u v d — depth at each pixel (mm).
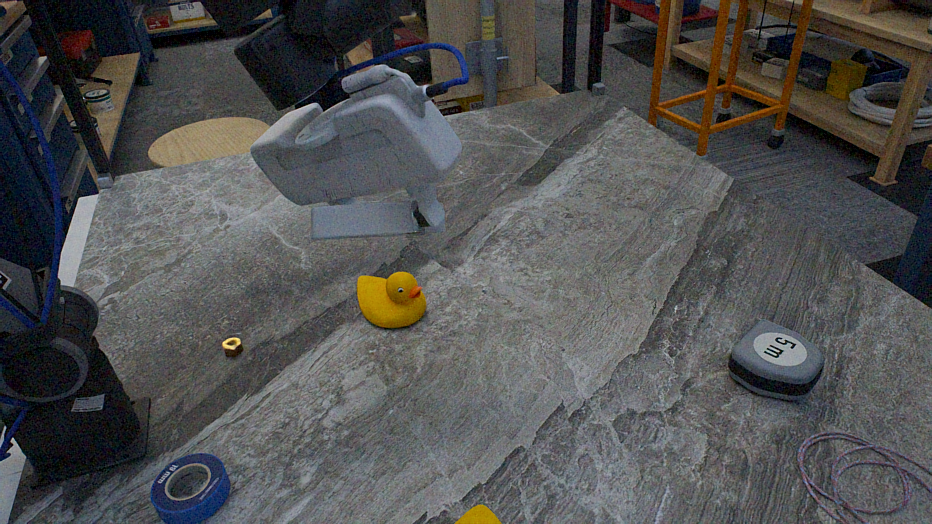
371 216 530
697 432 593
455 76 2418
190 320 771
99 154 1057
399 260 848
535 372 667
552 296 767
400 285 714
